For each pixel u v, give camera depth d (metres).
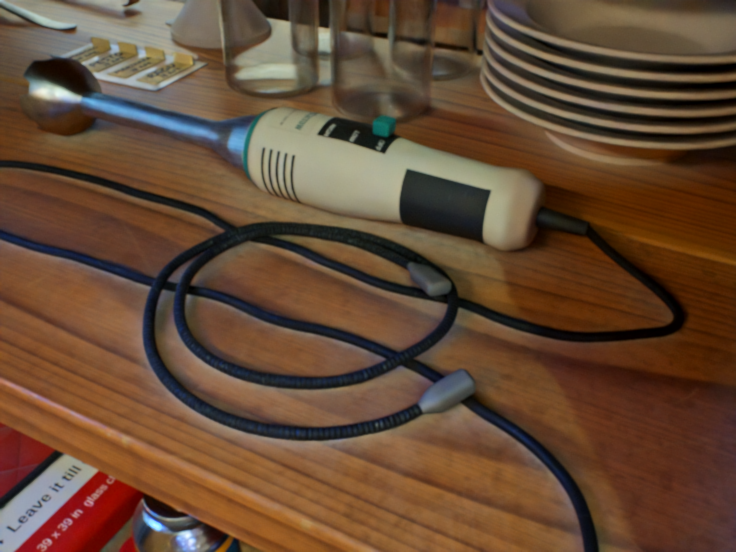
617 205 0.546
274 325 0.427
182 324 0.416
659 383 0.392
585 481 0.339
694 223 0.527
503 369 0.399
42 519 0.652
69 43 0.825
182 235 0.505
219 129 0.544
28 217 0.521
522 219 0.453
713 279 0.471
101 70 0.752
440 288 0.429
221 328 0.424
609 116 0.550
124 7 0.941
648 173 0.588
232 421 0.358
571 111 0.549
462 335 0.422
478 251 0.493
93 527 0.652
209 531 0.480
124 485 0.685
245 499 0.331
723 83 0.587
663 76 0.497
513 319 0.425
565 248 0.498
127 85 0.725
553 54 0.539
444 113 0.680
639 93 0.507
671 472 0.344
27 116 0.605
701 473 0.343
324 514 0.322
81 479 0.688
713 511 0.326
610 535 0.316
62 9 0.931
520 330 0.424
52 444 0.395
